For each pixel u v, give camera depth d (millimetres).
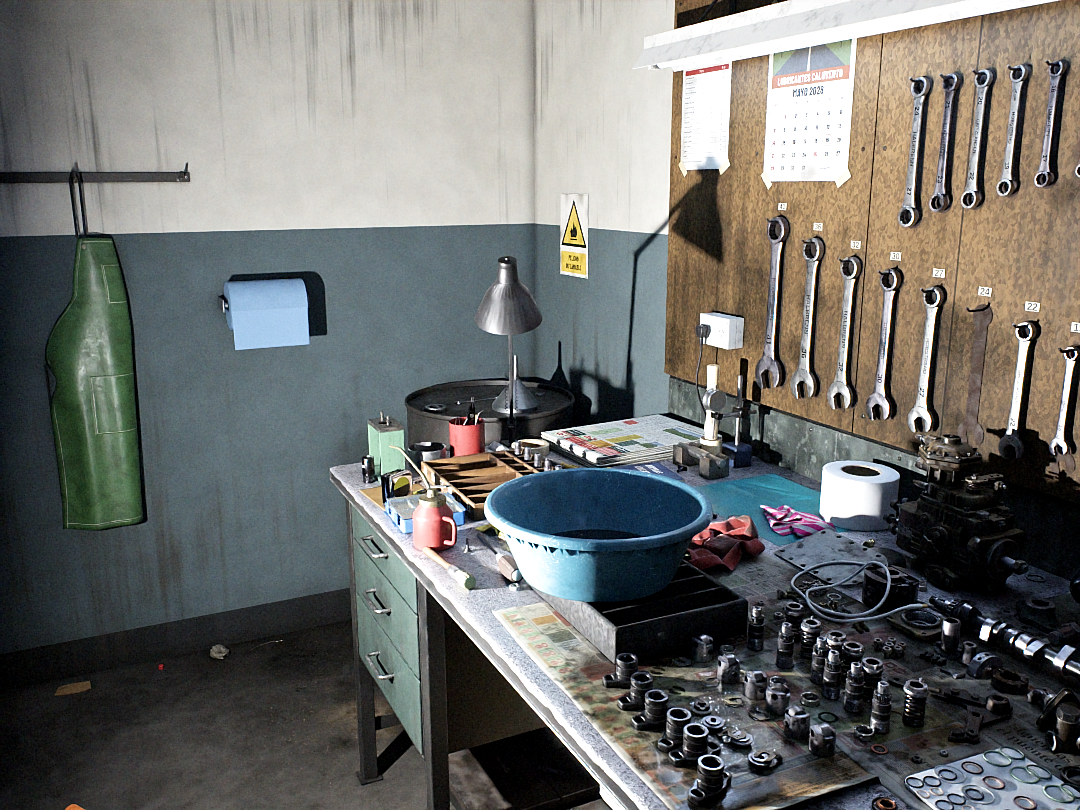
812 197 2139
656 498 1677
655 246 2802
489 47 3304
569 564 1425
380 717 2572
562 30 3170
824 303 2141
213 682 3094
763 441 2418
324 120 3111
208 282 3059
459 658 1993
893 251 1944
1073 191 1582
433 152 3296
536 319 2098
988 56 1699
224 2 2906
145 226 2942
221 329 3108
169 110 2902
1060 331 1630
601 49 2958
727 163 2397
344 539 3455
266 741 2766
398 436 2269
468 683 2016
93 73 2793
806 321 2175
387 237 3287
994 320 1746
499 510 1578
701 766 1092
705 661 1401
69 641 3105
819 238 2132
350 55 3104
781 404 2312
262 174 3061
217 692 3033
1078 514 1655
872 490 1904
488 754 2361
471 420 2396
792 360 2259
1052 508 1700
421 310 3399
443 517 1820
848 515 1930
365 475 2242
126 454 2950
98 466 2921
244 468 3238
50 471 2970
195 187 2981
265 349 3184
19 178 2761
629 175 2890
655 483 1684
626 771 1147
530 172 3472
